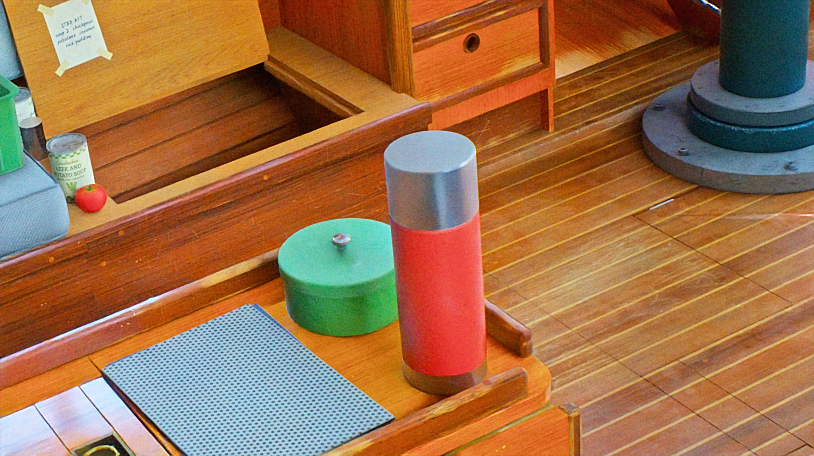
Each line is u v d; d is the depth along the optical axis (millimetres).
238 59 3183
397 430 1386
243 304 1672
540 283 2855
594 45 3622
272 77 3457
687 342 2619
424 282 1404
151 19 3097
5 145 2656
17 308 2684
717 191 3024
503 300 2829
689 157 3066
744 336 2604
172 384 1554
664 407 2481
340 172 2861
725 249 2843
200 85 3410
